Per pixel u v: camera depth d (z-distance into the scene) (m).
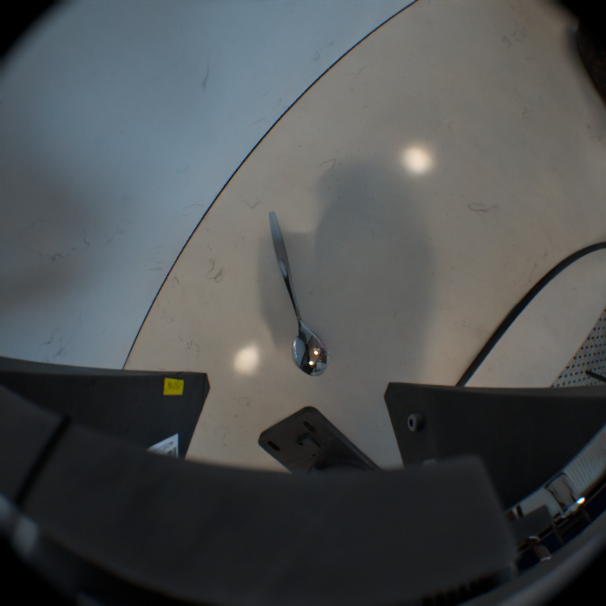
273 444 0.234
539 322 0.181
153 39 0.051
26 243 0.064
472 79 0.143
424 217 0.179
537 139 0.146
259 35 0.086
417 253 0.185
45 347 0.105
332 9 0.095
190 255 0.207
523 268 0.174
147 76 0.064
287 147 0.179
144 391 0.055
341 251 0.192
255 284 0.205
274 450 0.229
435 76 0.149
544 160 0.149
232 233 0.199
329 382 0.216
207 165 0.150
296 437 0.222
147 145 0.095
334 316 0.203
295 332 0.210
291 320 0.208
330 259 0.194
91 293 0.127
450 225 0.177
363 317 0.201
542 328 0.182
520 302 0.177
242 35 0.079
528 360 0.190
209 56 0.078
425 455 0.067
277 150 0.180
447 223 0.177
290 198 0.188
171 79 0.075
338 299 0.200
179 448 0.073
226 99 0.113
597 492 1.137
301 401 0.224
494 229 0.172
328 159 0.178
